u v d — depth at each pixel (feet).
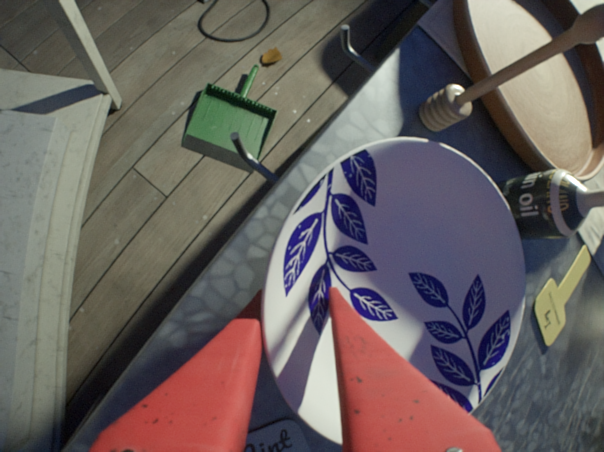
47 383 2.270
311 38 3.766
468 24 0.586
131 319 2.989
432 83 0.622
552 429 0.677
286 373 0.401
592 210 0.775
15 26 2.786
